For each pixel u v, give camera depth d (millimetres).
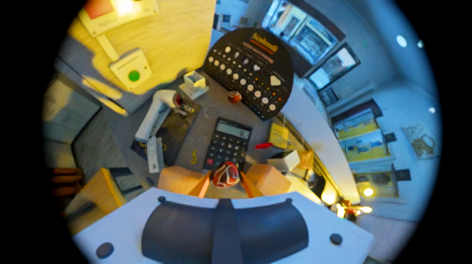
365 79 1376
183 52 201
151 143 184
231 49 237
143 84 163
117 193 140
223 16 1501
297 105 295
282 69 216
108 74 63
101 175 113
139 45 86
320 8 894
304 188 316
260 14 2023
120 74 80
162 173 120
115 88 94
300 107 292
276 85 252
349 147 1459
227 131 269
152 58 136
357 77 1579
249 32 184
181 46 178
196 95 282
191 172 190
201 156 244
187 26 136
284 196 59
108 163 530
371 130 1139
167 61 181
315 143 347
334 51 1656
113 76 76
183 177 135
